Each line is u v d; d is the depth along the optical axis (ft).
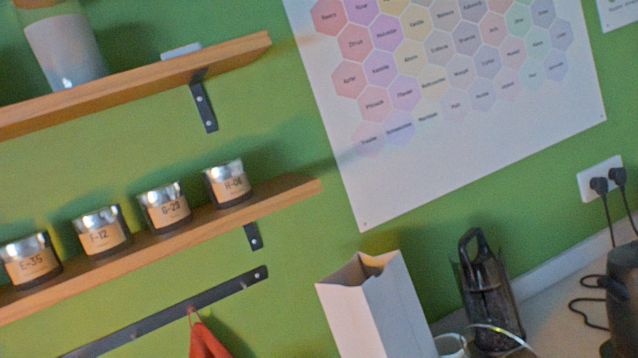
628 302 2.691
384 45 3.376
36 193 2.728
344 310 2.747
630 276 2.655
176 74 2.349
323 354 3.409
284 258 3.260
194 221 2.598
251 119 3.117
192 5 2.944
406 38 3.431
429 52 3.503
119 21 2.812
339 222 3.380
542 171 3.971
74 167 2.785
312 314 3.359
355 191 3.379
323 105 3.253
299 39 3.164
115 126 2.844
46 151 2.731
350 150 3.344
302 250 3.300
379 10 3.345
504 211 3.867
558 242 4.085
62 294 2.217
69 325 2.834
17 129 2.342
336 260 3.392
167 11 2.898
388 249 3.529
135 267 2.318
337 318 2.813
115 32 2.809
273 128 3.171
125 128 2.864
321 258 3.352
